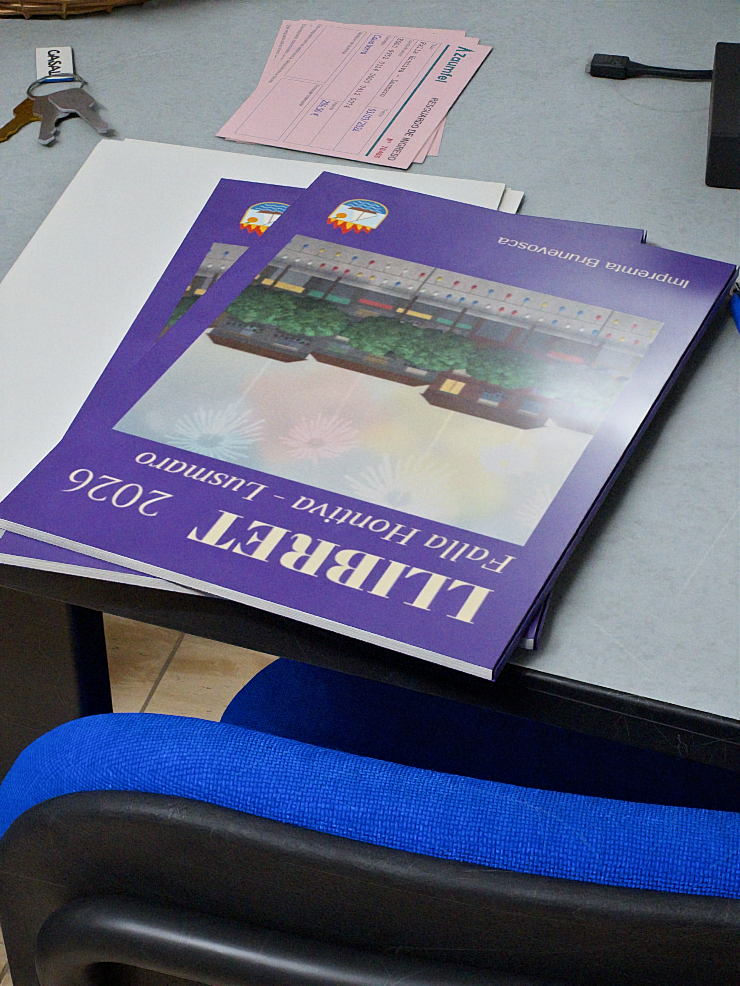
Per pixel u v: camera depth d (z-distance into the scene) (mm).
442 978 635
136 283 939
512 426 832
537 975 637
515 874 613
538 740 1127
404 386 854
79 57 1135
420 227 956
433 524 781
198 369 864
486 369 864
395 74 1115
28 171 1033
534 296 909
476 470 808
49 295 931
